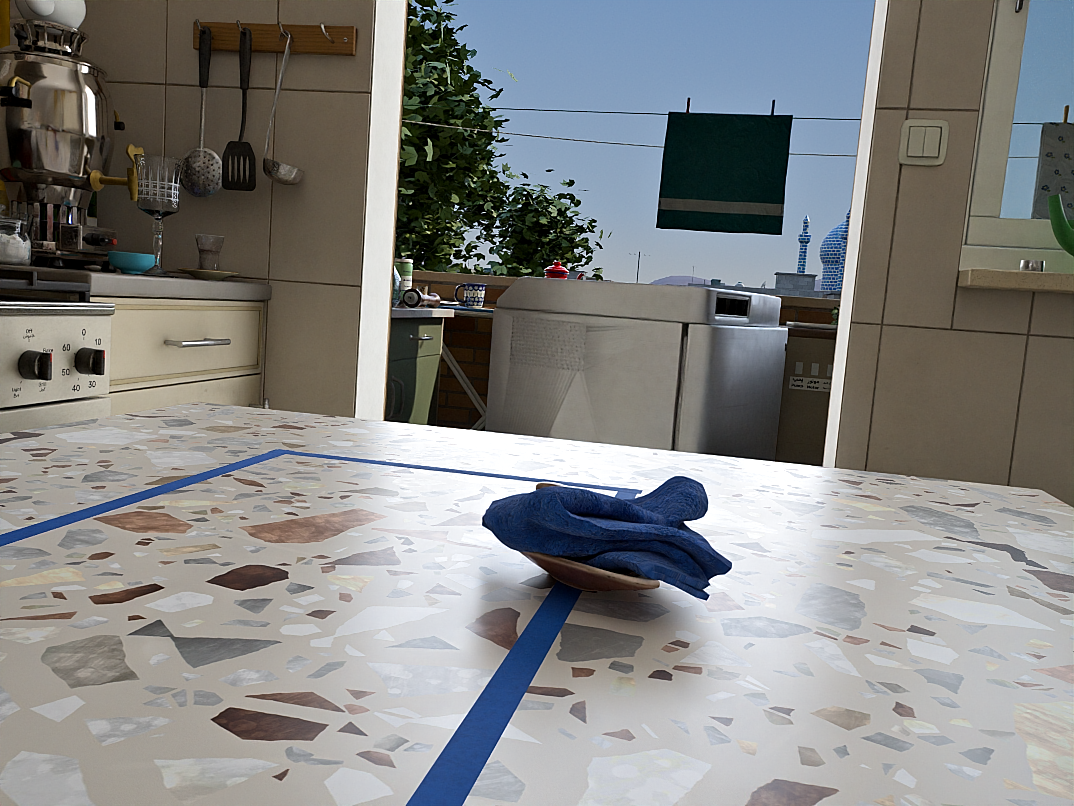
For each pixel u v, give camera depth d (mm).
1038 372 1753
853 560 756
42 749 373
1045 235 1823
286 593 574
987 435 1779
